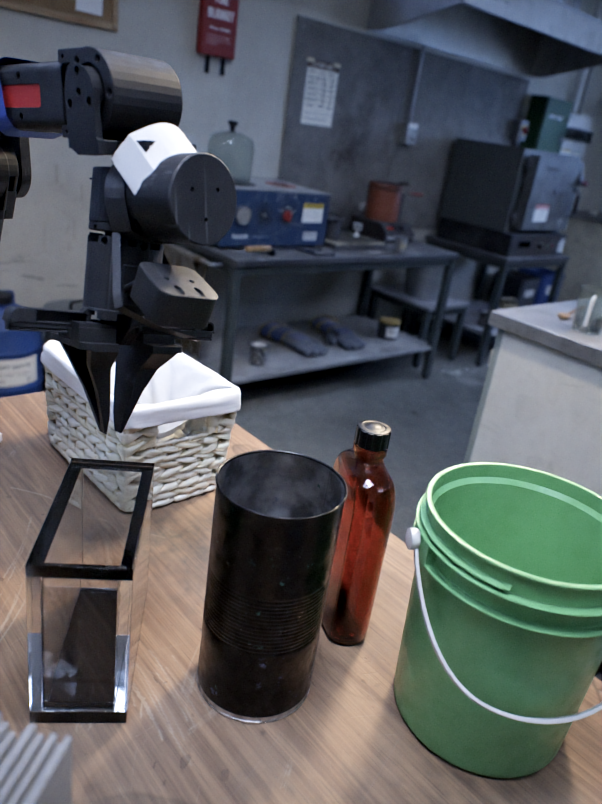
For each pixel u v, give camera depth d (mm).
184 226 453
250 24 3037
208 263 2725
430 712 531
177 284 457
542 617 456
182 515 799
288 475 566
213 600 522
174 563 715
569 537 585
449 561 479
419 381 3864
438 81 3938
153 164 453
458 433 3265
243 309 3645
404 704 562
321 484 555
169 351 531
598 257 5327
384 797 501
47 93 510
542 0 3378
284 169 3453
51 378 871
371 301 4262
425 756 539
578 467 1735
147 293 451
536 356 1774
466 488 588
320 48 3316
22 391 2599
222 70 3007
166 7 2765
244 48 3063
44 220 2771
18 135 576
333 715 563
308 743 535
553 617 455
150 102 479
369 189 3656
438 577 490
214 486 855
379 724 562
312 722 554
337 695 583
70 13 2530
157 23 2766
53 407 869
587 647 474
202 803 477
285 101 3315
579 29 3671
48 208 2763
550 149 4735
